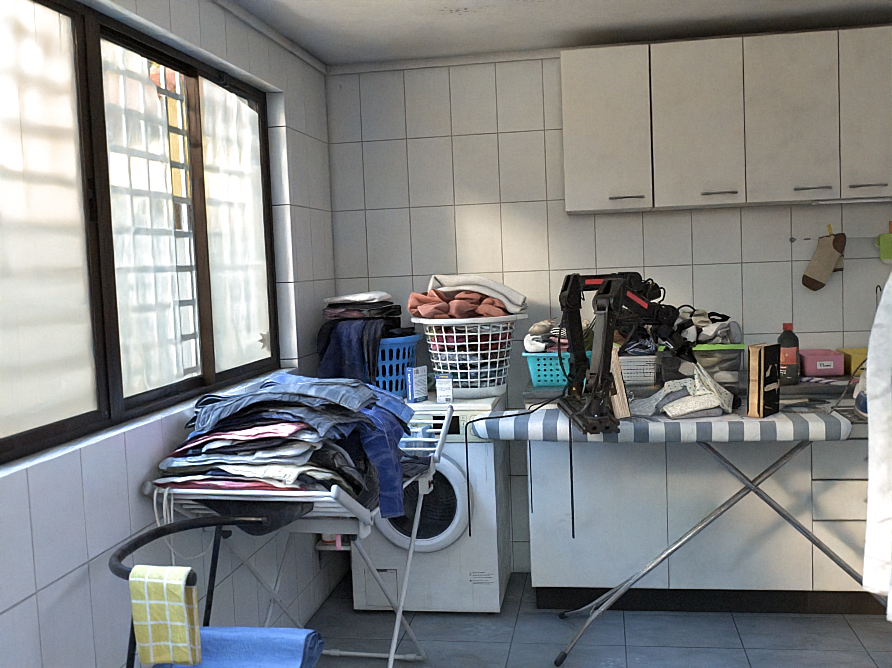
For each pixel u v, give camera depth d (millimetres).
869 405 1631
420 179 4117
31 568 1931
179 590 1913
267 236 3594
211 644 2128
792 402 3441
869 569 1635
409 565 3012
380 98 4118
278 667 2068
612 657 3250
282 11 3230
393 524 3678
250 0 3081
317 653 2224
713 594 3614
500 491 3793
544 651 3325
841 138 3528
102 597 2200
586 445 3579
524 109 4019
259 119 3555
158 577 1931
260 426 2525
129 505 2342
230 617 2943
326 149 4140
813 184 3557
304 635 2136
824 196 3554
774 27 3746
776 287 3907
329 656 3357
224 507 2449
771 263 3902
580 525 3608
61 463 2051
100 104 2392
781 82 3547
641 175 3660
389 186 4143
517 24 3544
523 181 4044
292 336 3665
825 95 3525
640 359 3616
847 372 3698
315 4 3161
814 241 3867
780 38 3535
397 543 3664
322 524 2550
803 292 3890
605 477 3577
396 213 4147
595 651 3306
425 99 4086
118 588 2274
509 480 4159
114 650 2246
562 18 3481
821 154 3544
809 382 3514
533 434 3203
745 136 3585
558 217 4032
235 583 2991
